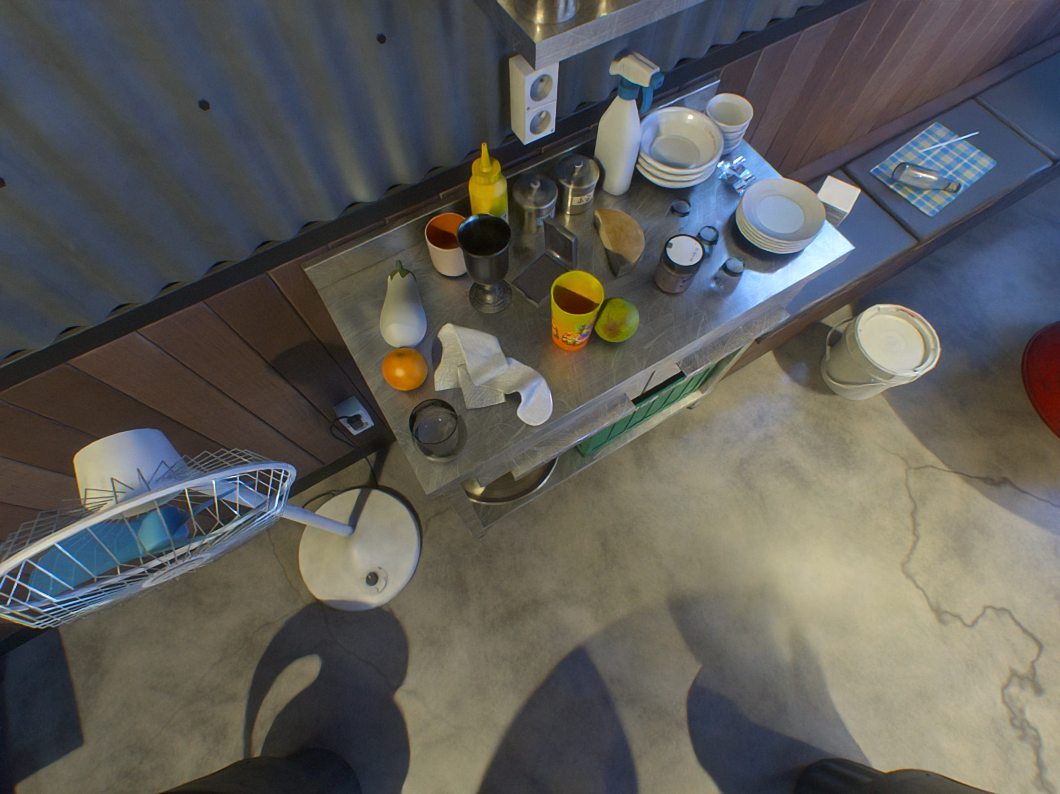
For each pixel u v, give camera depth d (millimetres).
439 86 739
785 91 1227
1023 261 1977
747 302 909
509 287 912
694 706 1420
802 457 1685
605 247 945
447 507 1620
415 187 864
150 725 1398
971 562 1565
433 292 914
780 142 1423
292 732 1394
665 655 1467
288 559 1560
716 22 935
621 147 893
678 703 1423
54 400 828
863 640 1484
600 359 866
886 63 1377
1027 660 1466
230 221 743
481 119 832
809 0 1024
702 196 998
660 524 1603
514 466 900
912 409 1749
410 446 809
